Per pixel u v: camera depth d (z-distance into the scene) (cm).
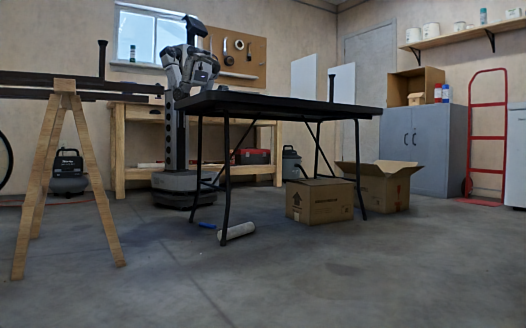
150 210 223.3
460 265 123.7
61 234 158.4
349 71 209.7
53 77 107.3
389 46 386.0
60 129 153.3
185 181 220.6
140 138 325.0
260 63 394.3
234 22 375.6
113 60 314.7
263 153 357.4
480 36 289.6
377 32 401.0
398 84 349.5
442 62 327.4
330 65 460.4
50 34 275.1
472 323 80.7
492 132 285.3
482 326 78.7
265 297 99.9
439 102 289.2
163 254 136.6
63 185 253.2
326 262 130.3
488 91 287.3
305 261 131.3
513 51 265.1
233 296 100.2
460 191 294.7
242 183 375.7
